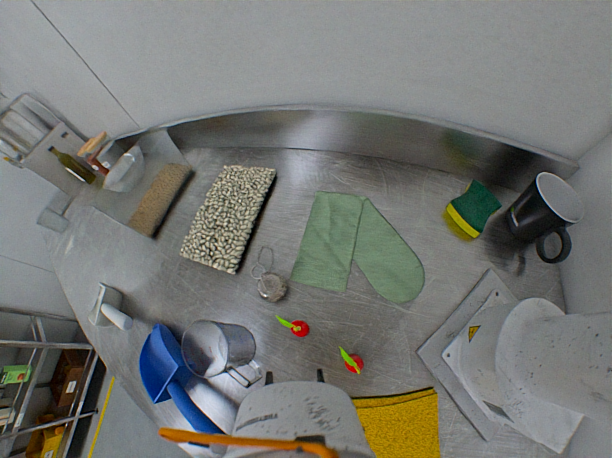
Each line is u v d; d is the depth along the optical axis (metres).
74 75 0.304
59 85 0.342
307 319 0.250
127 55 0.254
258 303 0.271
